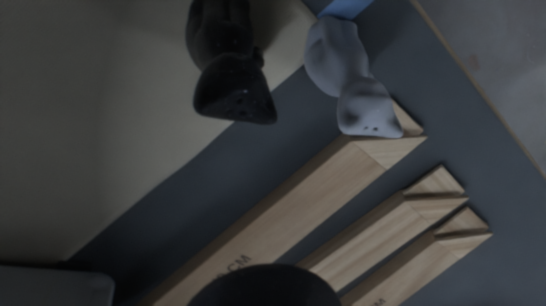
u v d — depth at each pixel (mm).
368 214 470
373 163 419
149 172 369
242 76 251
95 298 374
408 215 469
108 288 386
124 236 395
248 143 387
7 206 347
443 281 576
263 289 76
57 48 303
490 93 1592
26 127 322
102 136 342
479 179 501
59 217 365
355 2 353
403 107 419
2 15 284
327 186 415
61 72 311
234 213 420
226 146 382
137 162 361
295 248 466
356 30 355
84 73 316
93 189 362
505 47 1511
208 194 400
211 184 396
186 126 358
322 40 341
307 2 342
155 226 400
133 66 324
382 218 459
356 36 348
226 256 420
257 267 77
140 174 368
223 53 257
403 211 463
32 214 357
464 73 422
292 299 77
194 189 393
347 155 405
